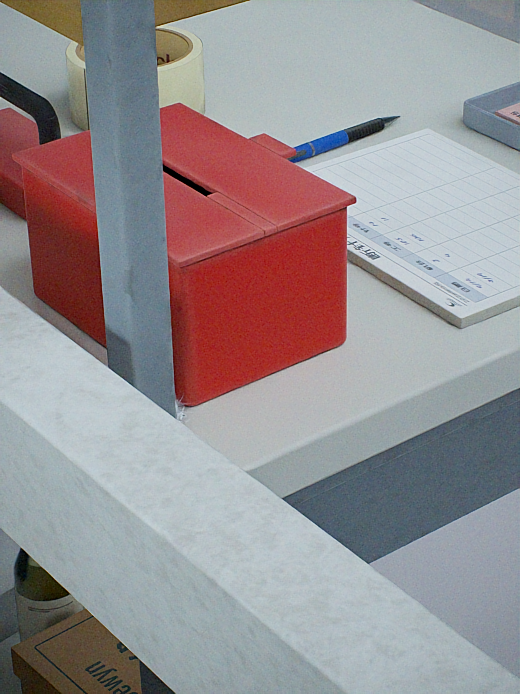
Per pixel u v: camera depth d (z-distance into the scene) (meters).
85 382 0.756
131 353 0.808
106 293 0.808
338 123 1.228
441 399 0.944
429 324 0.989
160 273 0.797
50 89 1.292
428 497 1.116
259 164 0.963
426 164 1.150
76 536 0.730
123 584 0.708
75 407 0.739
